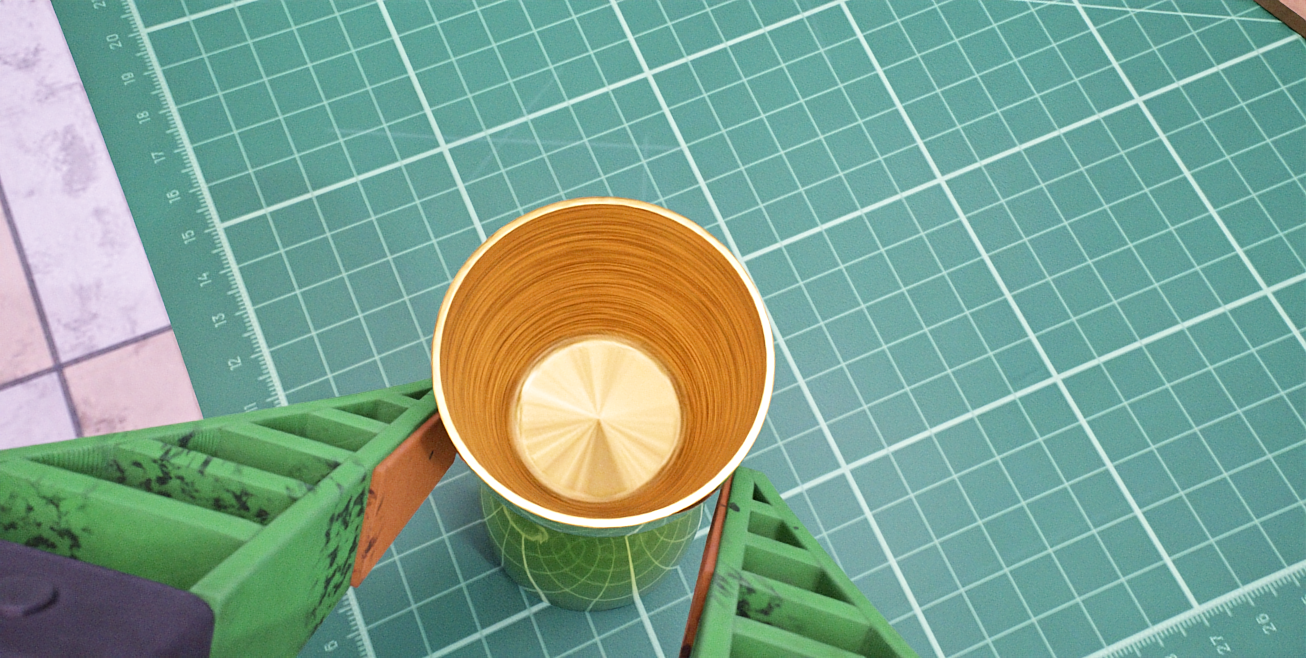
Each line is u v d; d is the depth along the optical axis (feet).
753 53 0.865
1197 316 0.814
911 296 0.808
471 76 0.846
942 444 0.774
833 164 0.838
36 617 0.286
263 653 0.351
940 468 0.769
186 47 0.840
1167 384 0.797
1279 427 0.791
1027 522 0.761
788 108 0.851
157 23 0.845
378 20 0.856
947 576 0.747
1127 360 0.801
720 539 0.421
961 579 0.746
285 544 0.342
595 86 0.849
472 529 0.740
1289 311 0.818
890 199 0.831
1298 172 0.853
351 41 0.849
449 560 0.733
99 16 0.844
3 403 0.759
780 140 0.842
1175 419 0.789
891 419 0.778
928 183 0.837
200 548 0.342
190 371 0.764
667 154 0.834
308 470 0.405
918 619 0.737
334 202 0.808
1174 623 0.746
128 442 0.381
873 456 0.769
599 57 0.857
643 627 0.726
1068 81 0.869
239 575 0.318
